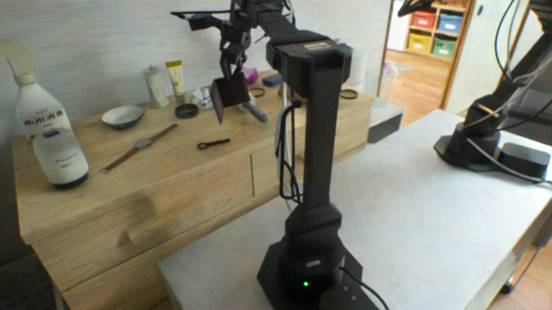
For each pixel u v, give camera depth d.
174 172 0.691
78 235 0.610
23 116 0.726
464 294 0.614
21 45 0.687
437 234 0.742
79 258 0.631
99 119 0.912
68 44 0.839
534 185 0.884
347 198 0.854
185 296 0.621
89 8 0.834
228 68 0.791
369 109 1.032
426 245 0.716
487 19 2.304
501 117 0.907
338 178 0.927
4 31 0.754
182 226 0.759
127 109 0.919
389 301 0.605
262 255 0.701
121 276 0.711
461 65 2.360
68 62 0.856
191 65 1.070
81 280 0.654
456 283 0.635
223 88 0.802
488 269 0.660
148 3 0.913
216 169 0.749
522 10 2.617
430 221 0.777
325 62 0.432
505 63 2.883
